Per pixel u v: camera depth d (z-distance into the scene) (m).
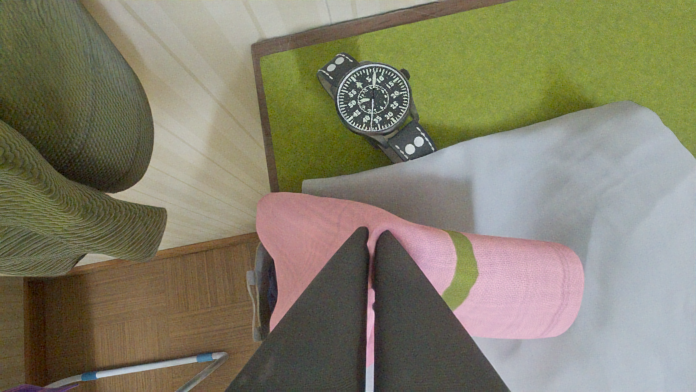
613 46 0.264
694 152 0.245
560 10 0.272
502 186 0.250
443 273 0.156
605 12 0.269
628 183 0.211
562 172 0.233
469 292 0.164
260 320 0.777
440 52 0.276
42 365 1.074
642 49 0.261
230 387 0.102
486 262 0.162
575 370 0.207
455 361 0.104
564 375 0.210
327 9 0.280
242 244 1.095
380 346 0.112
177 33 0.277
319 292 0.124
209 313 1.070
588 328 0.206
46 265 0.180
